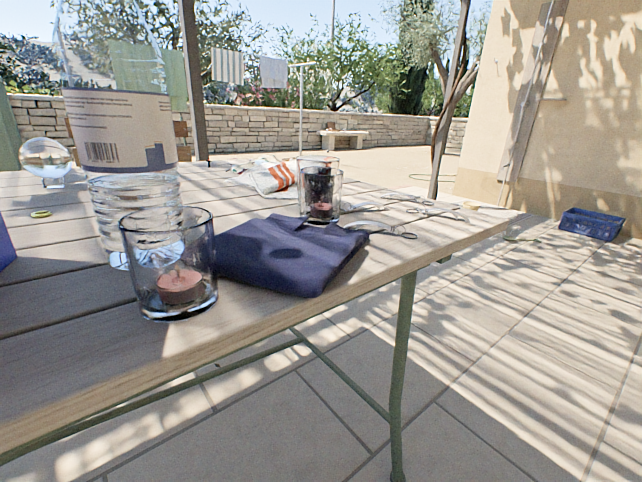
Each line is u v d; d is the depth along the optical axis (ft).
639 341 4.741
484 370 4.029
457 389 3.724
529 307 5.458
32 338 0.773
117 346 0.761
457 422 3.319
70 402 0.633
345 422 3.265
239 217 1.704
